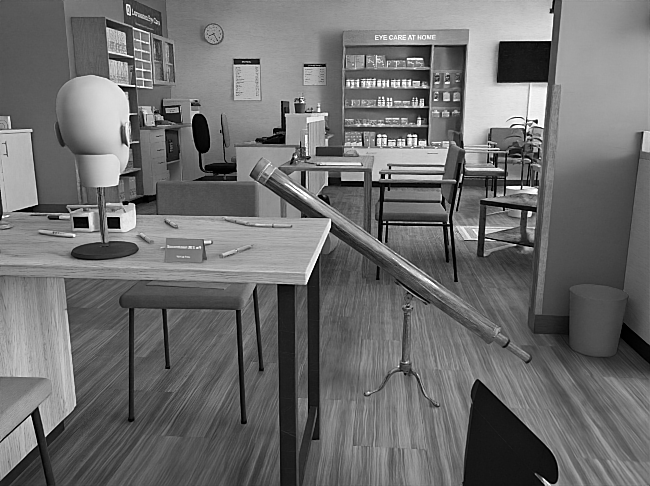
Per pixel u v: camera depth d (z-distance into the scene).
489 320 2.243
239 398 2.289
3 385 1.360
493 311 3.293
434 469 1.841
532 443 1.330
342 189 8.373
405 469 1.840
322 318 3.173
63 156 6.235
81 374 2.494
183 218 1.882
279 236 1.617
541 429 2.075
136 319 3.150
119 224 1.655
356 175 8.583
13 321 1.725
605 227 2.825
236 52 8.728
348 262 4.345
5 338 1.689
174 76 8.095
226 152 9.068
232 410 2.198
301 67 8.689
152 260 1.355
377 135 8.490
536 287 2.928
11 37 6.011
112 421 2.119
